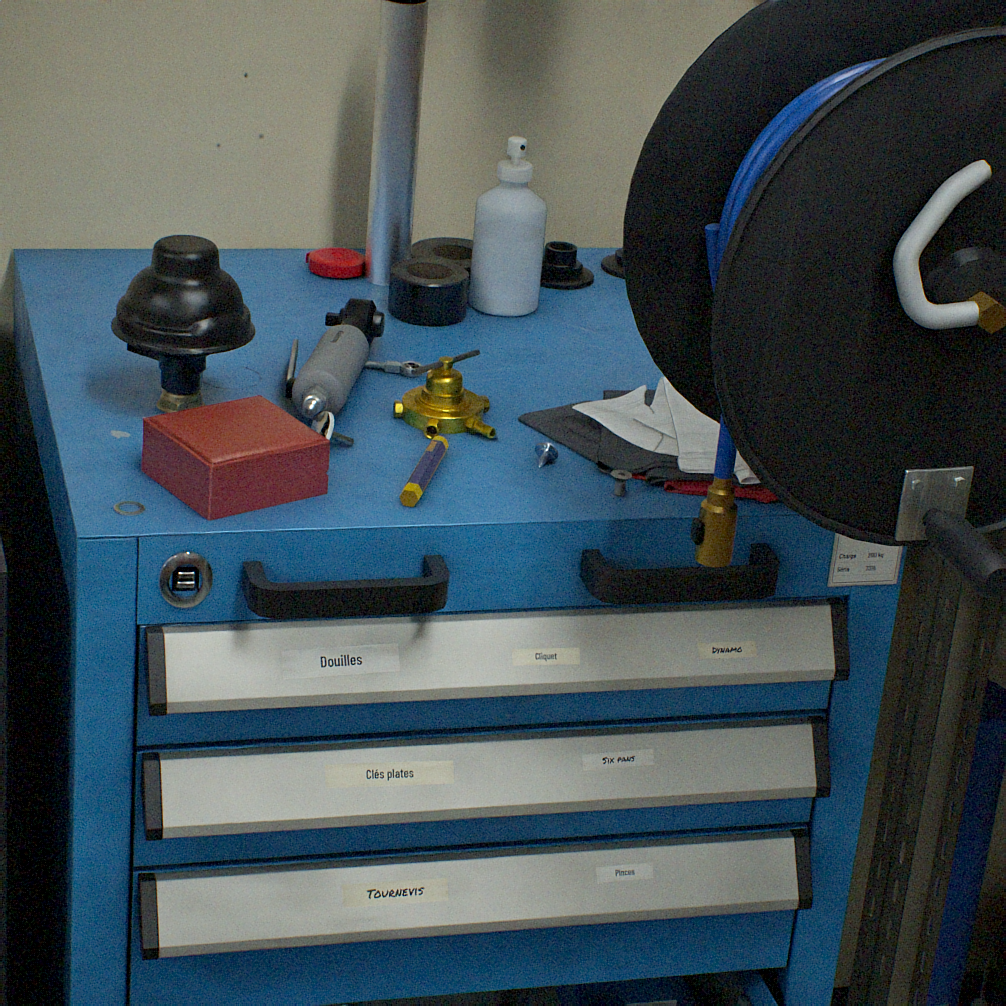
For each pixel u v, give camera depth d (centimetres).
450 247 225.6
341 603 171.9
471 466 186.0
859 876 281.6
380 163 215.4
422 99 226.1
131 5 214.7
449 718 183.9
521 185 212.1
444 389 191.4
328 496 179.1
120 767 178.6
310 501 178.1
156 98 218.8
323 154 225.6
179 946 182.4
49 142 217.7
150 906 182.1
